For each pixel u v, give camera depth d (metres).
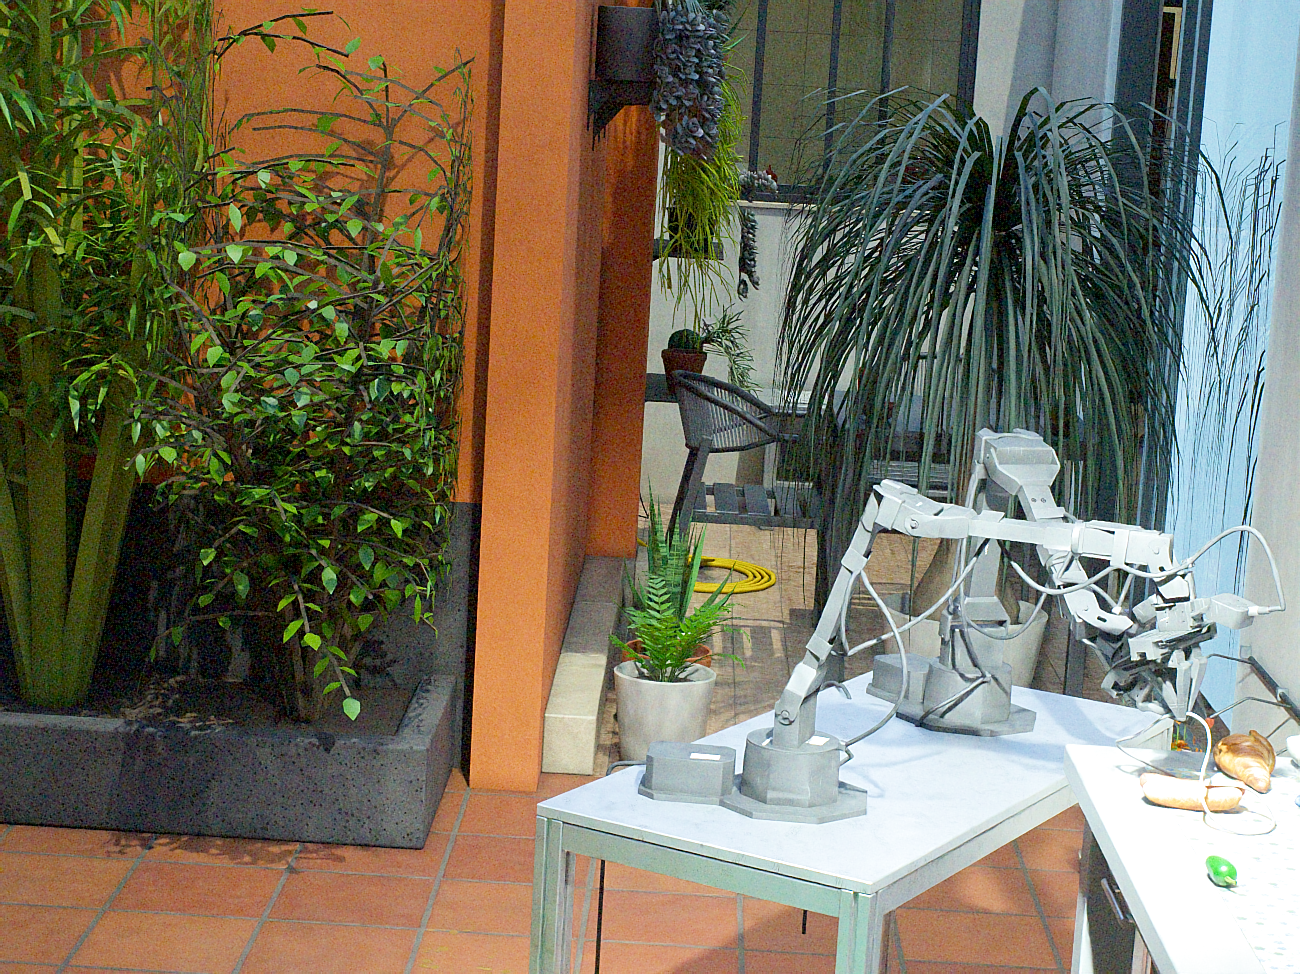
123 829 5.320
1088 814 3.257
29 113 4.910
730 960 4.773
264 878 5.082
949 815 3.369
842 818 3.323
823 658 3.328
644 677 6.104
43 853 5.157
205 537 5.484
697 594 7.944
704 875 3.200
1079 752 3.448
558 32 5.485
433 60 5.650
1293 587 5.082
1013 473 3.662
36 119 5.091
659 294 9.360
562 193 5.542
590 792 3.381
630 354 7.639
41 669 5.544
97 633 5.576
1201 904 2.845
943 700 3.821
